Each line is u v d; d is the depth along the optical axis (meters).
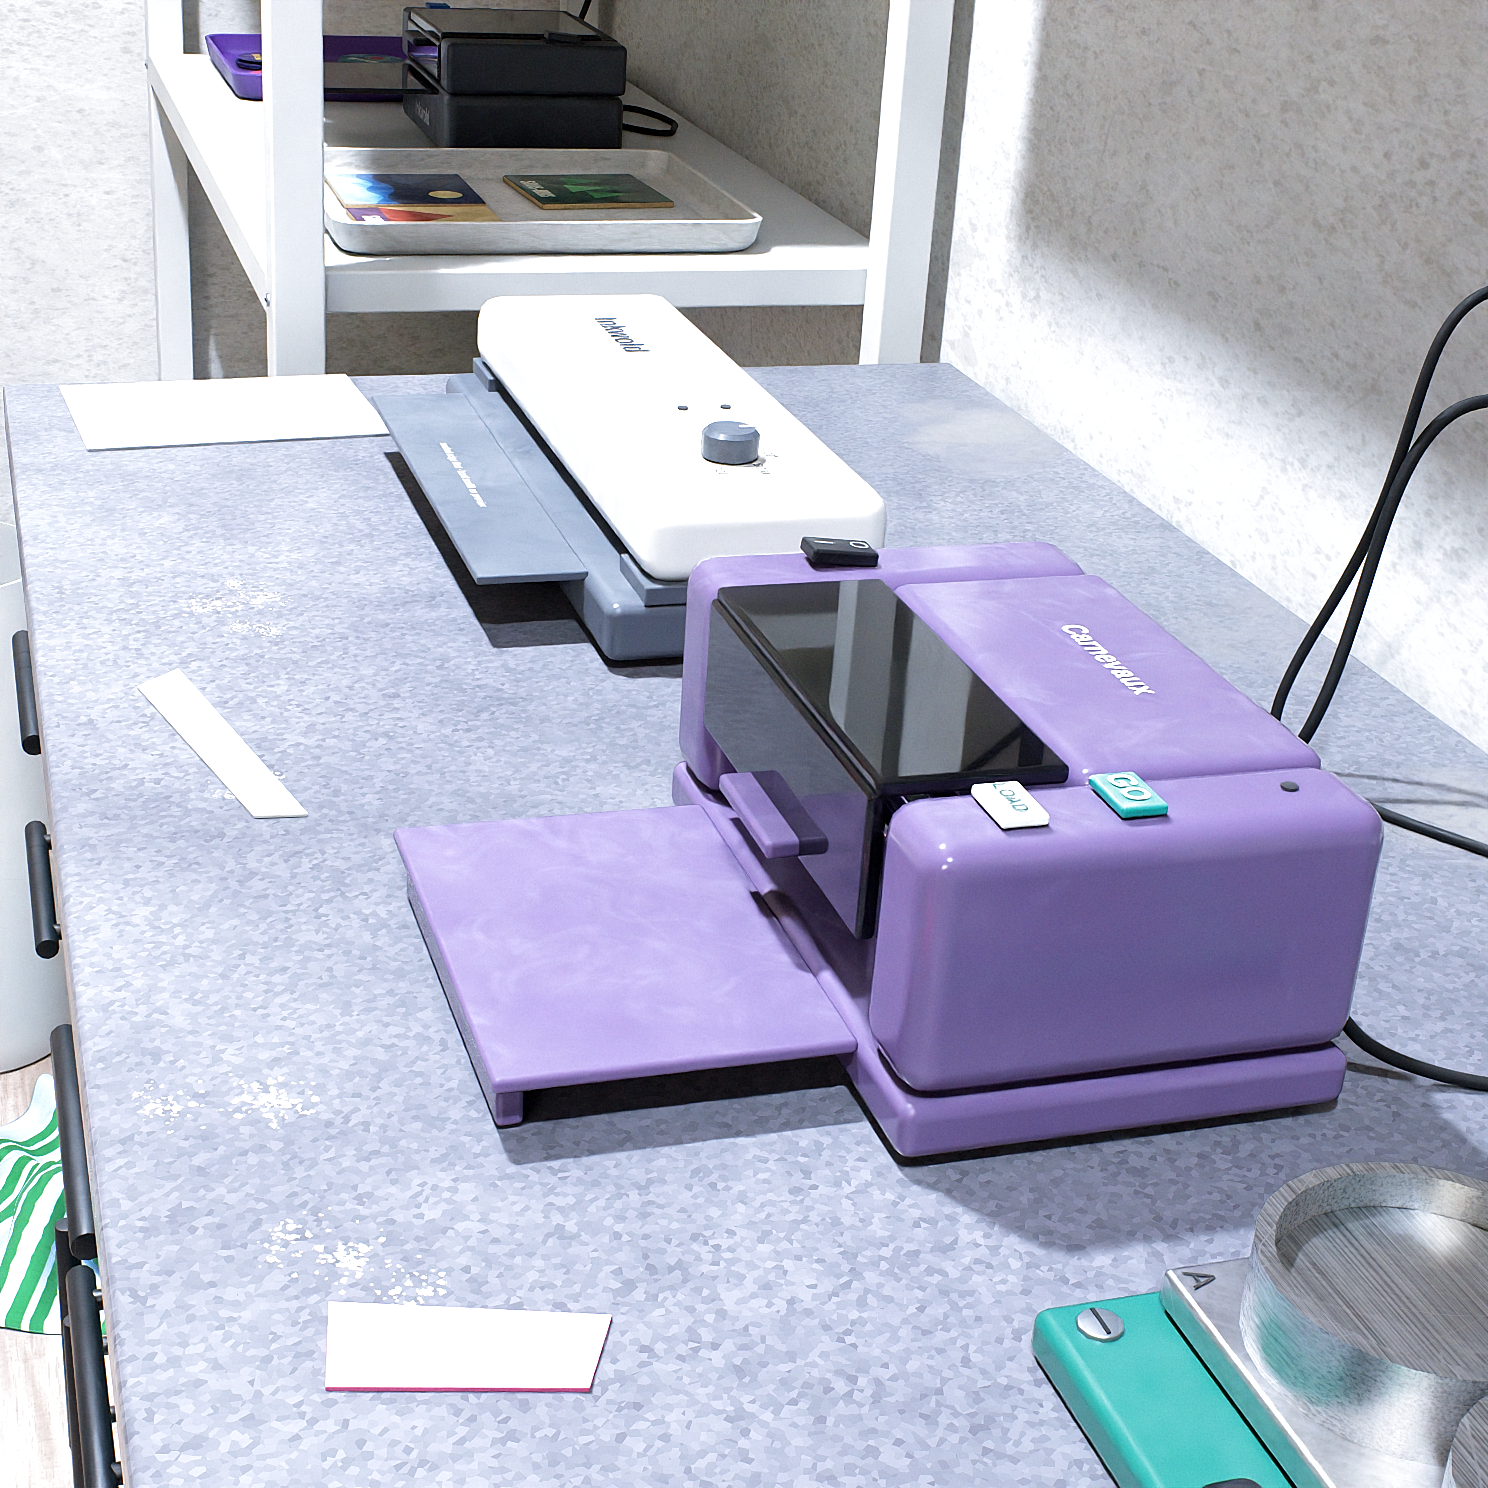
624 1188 0.637
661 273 1.437
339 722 0.899
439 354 2.290
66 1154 0.781
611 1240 0.615
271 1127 0.652
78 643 0.953
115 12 2.075
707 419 1.043
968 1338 0.588
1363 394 1.037
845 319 1.641
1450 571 0.985
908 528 1.147
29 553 1.041
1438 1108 0.699
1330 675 0.881
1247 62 1.110
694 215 1.561
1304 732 0.886
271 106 1.298
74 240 2.143
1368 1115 0.693
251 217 1.491
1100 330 1.273
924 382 1.388
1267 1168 0.665
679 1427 0.552
